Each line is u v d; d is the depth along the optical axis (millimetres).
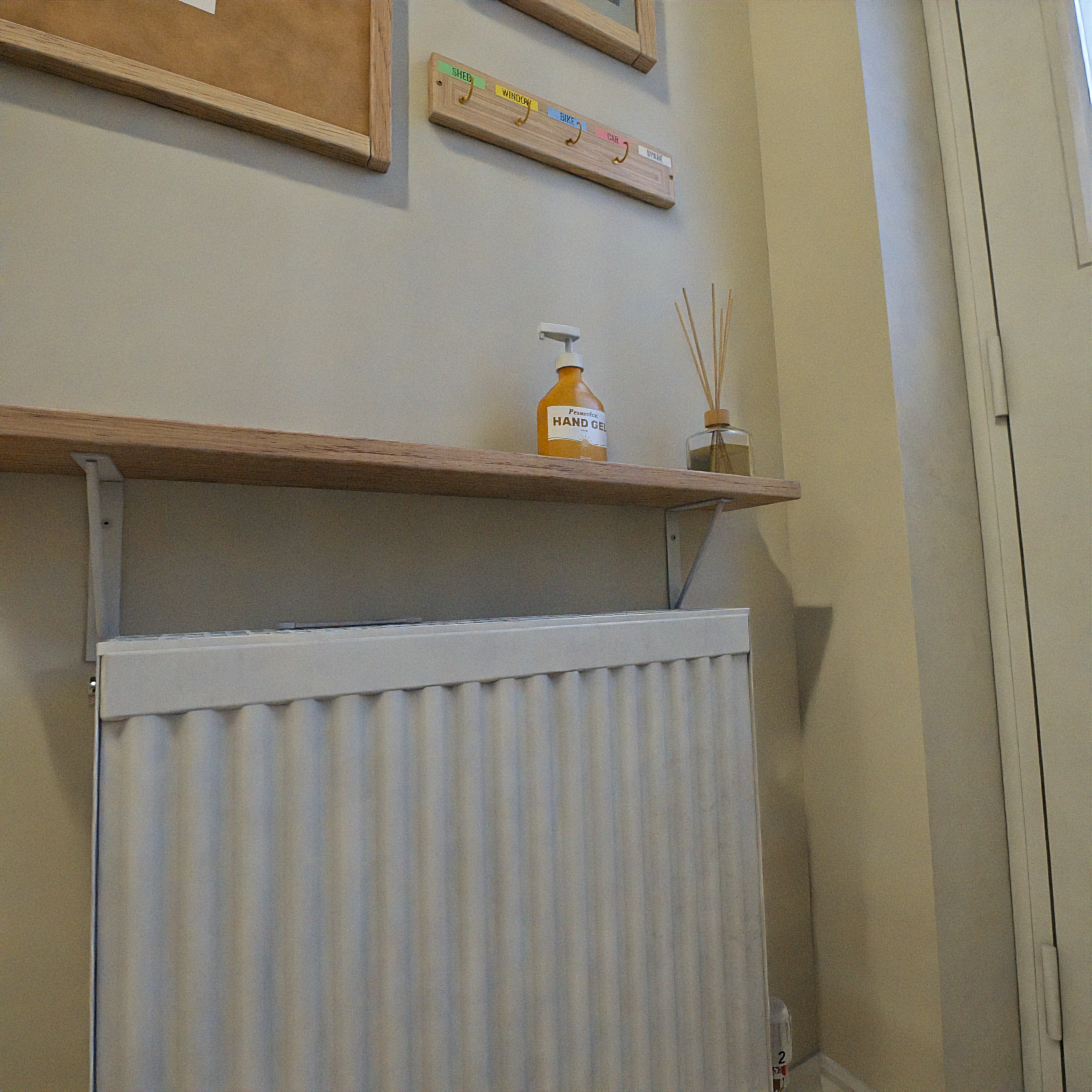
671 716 614
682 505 748
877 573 774
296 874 427
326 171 602
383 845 460
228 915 408
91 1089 359
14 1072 422
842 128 826
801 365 881
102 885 375
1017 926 780
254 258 560
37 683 453
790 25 903
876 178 789
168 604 501
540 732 534
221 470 473
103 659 384
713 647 644
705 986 604
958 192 864
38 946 437
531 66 742
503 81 698
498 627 524
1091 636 723
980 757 781
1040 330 775
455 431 645
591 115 783
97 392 489
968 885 741
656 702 601
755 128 952
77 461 415
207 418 528
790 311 899
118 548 484
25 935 434
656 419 787
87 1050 444
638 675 599
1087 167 730
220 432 420
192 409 523
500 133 688
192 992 389
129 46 511
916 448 772
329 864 443
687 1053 583
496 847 508
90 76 495
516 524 671
